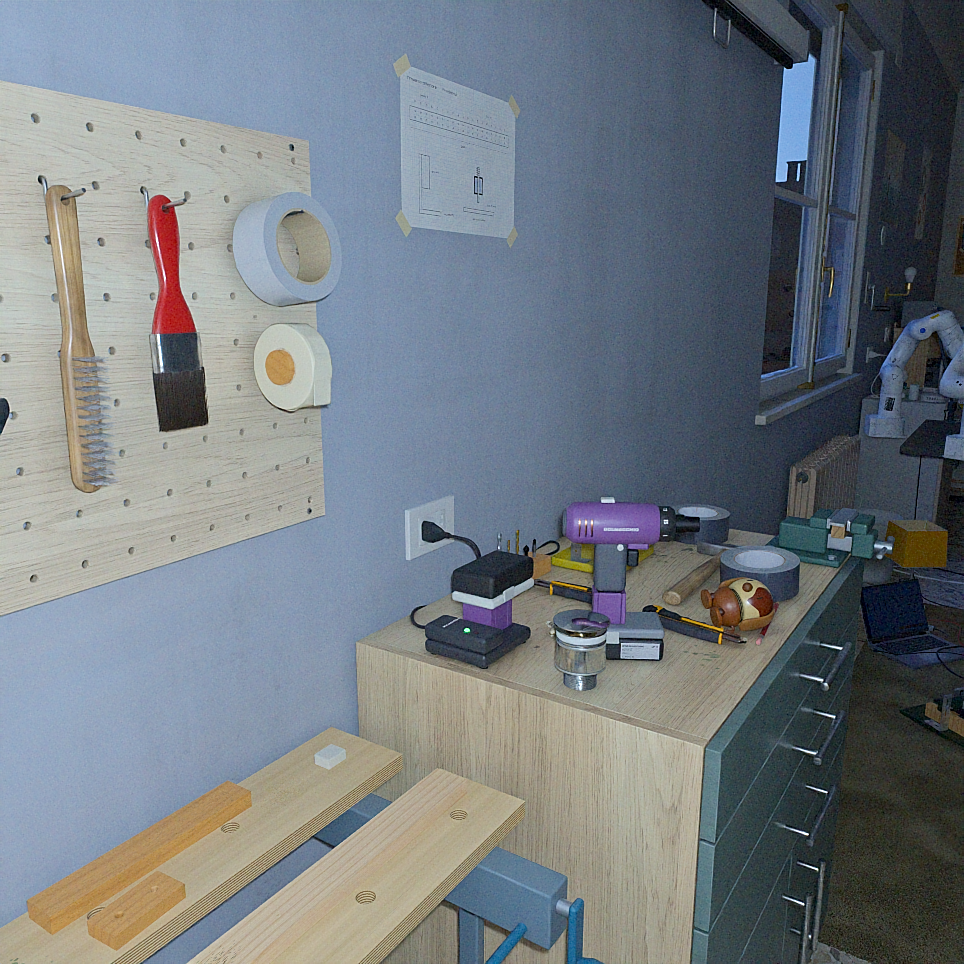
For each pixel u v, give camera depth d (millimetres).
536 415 1554
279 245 959
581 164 1578
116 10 792
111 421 812
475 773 1099
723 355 2416
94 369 740
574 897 1047
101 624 859
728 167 2254
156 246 796
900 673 3017
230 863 882
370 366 1154
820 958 1752
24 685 799
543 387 1563
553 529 1668
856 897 1910
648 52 1758
